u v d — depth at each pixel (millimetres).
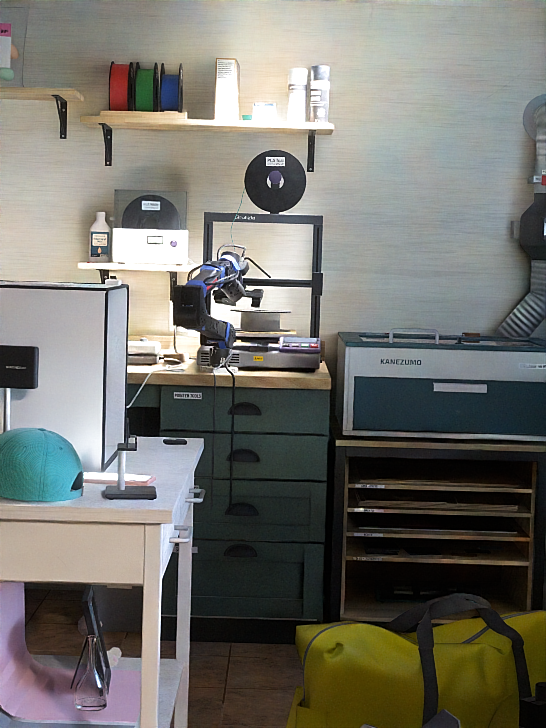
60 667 3453
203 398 4607
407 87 5273
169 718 3100
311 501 4628
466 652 3599
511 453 4599
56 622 4922
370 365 4582
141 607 4806
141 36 5266
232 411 4546
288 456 4618
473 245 5311
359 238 5312
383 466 5025
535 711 2998
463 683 3580
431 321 5331
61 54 5271
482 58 5265
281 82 5274
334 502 4612
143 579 2587
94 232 5220
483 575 5201
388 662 3521
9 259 5324
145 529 2580
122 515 2558
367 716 3499
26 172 5301
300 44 5265
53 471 2593
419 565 5199
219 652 4612
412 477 4753
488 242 5310
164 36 5265
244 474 4623
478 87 5272
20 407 2927
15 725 3011
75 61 5273
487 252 5313
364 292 5325
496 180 5295
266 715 3995
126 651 4592
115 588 4798
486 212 5303
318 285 4925
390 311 5329
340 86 5274
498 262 5315
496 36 5259
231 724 3909
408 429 4594
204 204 5306
